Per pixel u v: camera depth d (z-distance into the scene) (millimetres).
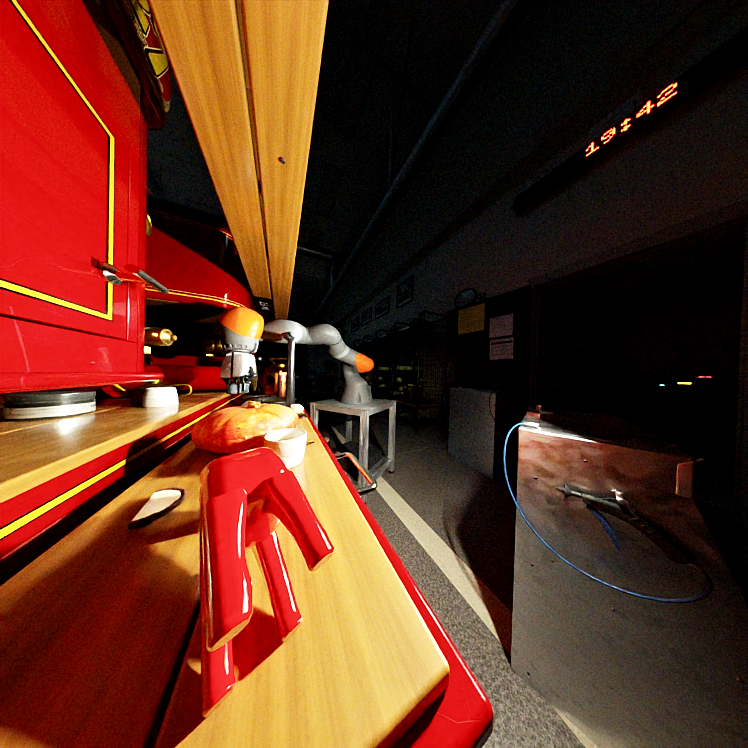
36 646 98
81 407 371
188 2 173
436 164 2857
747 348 922
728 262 1867
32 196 157
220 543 74
